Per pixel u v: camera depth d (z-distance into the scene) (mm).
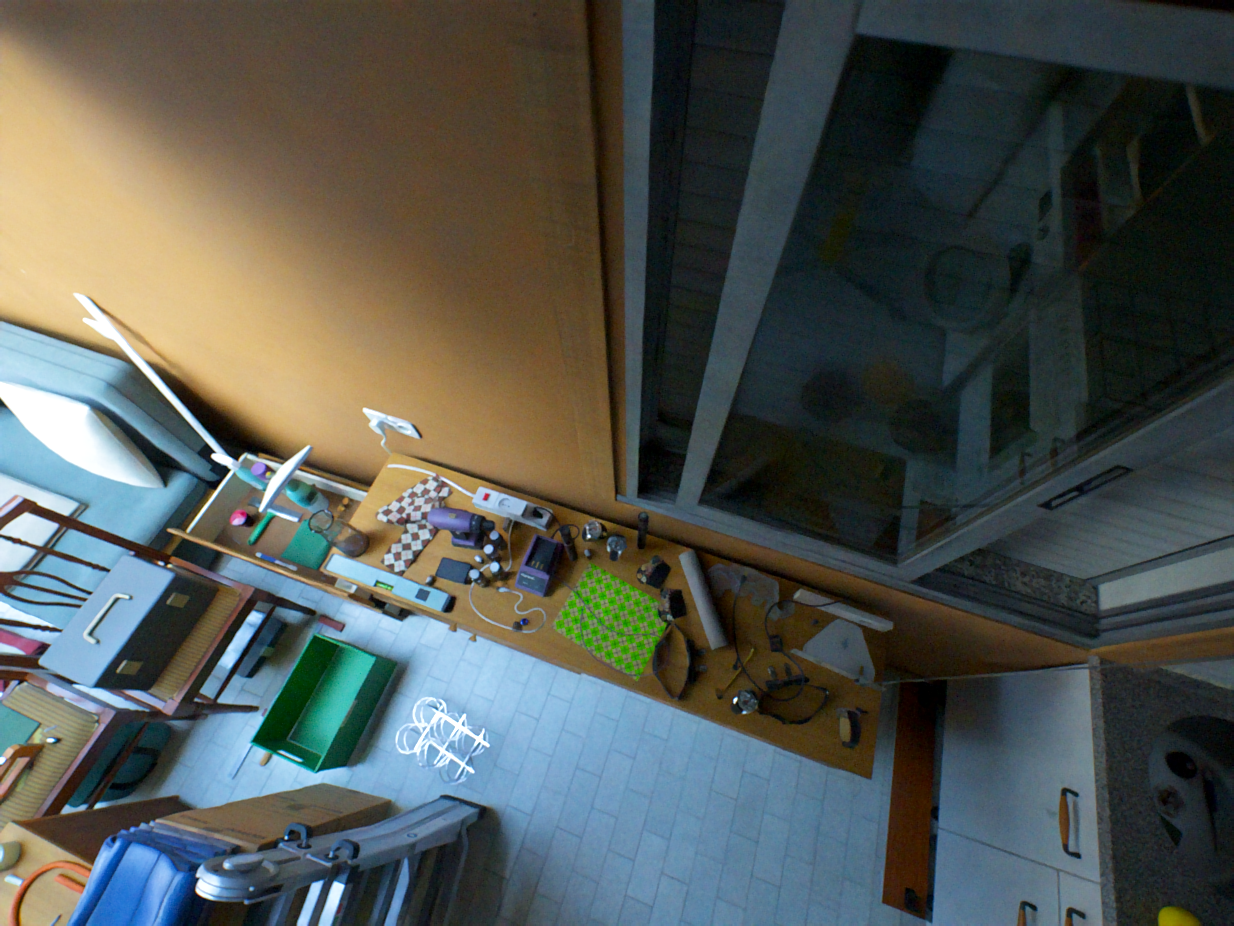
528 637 1408
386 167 683
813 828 1823
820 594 1444
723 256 811
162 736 1952
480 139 598
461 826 1686
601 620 1420
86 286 1417
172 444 1931
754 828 1827
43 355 1716
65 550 1898
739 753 1933
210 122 721
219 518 2033
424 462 1660
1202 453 827
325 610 2206
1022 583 1277
